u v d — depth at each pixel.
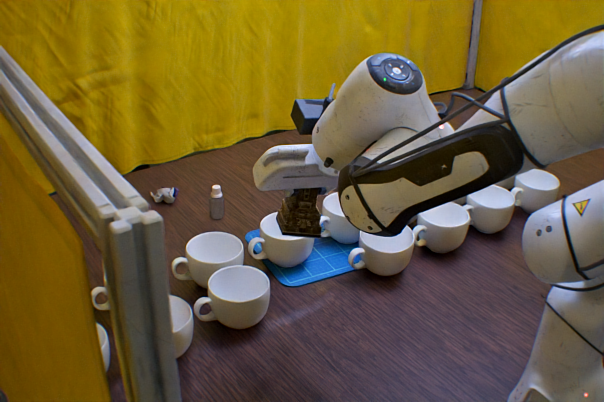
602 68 0.585
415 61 2.201
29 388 0.629
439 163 0.716
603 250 0.800
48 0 1.433
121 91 1.630
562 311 0.926
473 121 0.694
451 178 0.716
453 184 0.719
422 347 1.196
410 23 2.124
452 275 1.389
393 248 1.423
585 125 0.619
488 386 1.109
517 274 1.396
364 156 0.818
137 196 0.268
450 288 1.350
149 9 1.587
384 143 0.828
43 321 0.344
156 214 0.256
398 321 1.258
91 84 1.584
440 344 1.203
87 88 1.577
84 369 0.303
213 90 1.794
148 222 0.252
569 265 0.821
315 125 0.954
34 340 0.392
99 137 1.660
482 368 1.148
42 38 1.462
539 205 1.574
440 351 1.187
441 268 1.410
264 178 0.974
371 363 1.158
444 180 0.722
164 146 1.769
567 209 0.831
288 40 1.865
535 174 1.650
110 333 1.197
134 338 0.270
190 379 1.108
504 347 1.196
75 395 0.338
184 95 1.751
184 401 1.064
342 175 0.818
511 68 2.210
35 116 0.336
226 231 1.509
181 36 1.672
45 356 0.375
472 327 1.245
